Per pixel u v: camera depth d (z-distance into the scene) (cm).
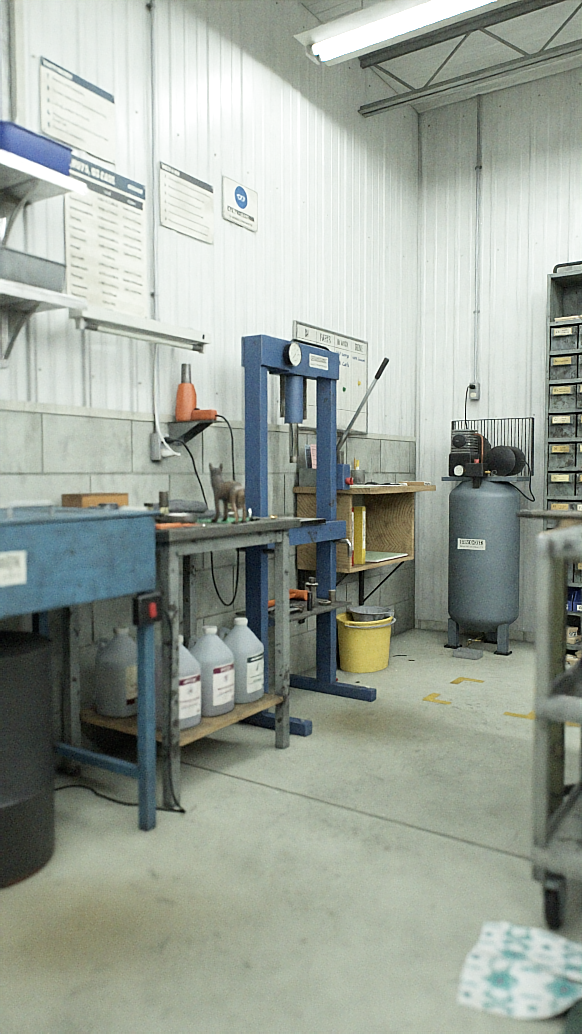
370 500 435.4
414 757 274.1
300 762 269.4
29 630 251.2
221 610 334.4
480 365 470.6
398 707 332.3
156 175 291.0
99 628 276.3
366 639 387.2
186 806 234.1
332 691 350.9
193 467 316.5
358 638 386.6
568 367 414.7
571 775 257.9
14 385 244.4
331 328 405.6
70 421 262.9
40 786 195.4
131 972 156.6
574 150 434.5
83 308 234.2
